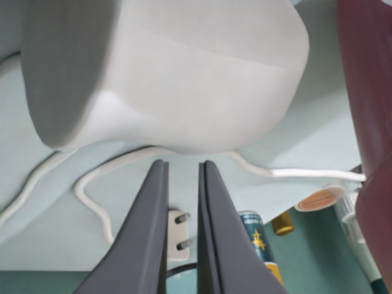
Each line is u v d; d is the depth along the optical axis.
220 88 0.167
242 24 0.168
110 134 0.167
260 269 0.074
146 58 0.150
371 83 0.202
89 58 0.147
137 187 0.352
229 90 0.169
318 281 0.680
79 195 0.331
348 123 0.345
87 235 0.397
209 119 0.174
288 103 0.182
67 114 0.156
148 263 0.075
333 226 0.772
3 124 0.264
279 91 0.177
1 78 0.229
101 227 0.391
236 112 0.175
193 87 0.163
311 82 0.296
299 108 0.316
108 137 0.170
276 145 0.348
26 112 0.260
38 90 0.174
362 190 0.192
